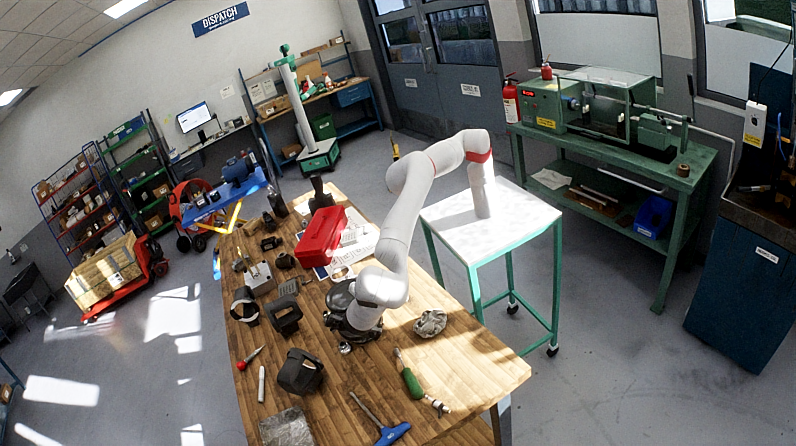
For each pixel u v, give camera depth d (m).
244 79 4.725
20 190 3.067
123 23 3.321
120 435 1.595
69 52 2.750
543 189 2.262
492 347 0.888
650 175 1.386
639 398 1.281
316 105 5.438
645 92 1.564
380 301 0.671
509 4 2.311
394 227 0.746
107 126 3.802
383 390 0.855
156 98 4.112
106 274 2.945
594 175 2.239
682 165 1.298
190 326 2.588
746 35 0.991
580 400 1.408
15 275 3.229
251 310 1.187
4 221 2.929
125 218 4.387
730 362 1.156
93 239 4.137
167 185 4.303
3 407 1.398
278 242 1.605
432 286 1.150
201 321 2.619
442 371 0.865
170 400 1.898
